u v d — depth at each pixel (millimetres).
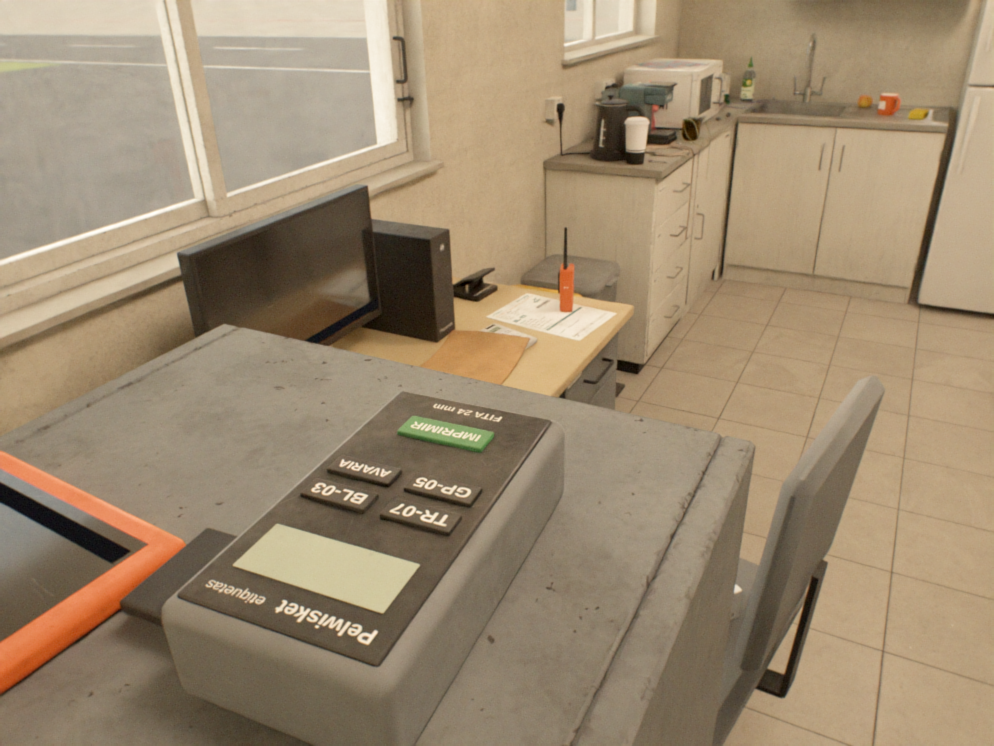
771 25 4275
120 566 390
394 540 341
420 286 1966
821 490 1079
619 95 3386
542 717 323
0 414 1370
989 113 3455
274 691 302
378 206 2239
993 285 3732
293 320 1663
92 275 1549
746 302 4104
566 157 3220
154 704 334
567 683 337
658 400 3206
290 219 1596
